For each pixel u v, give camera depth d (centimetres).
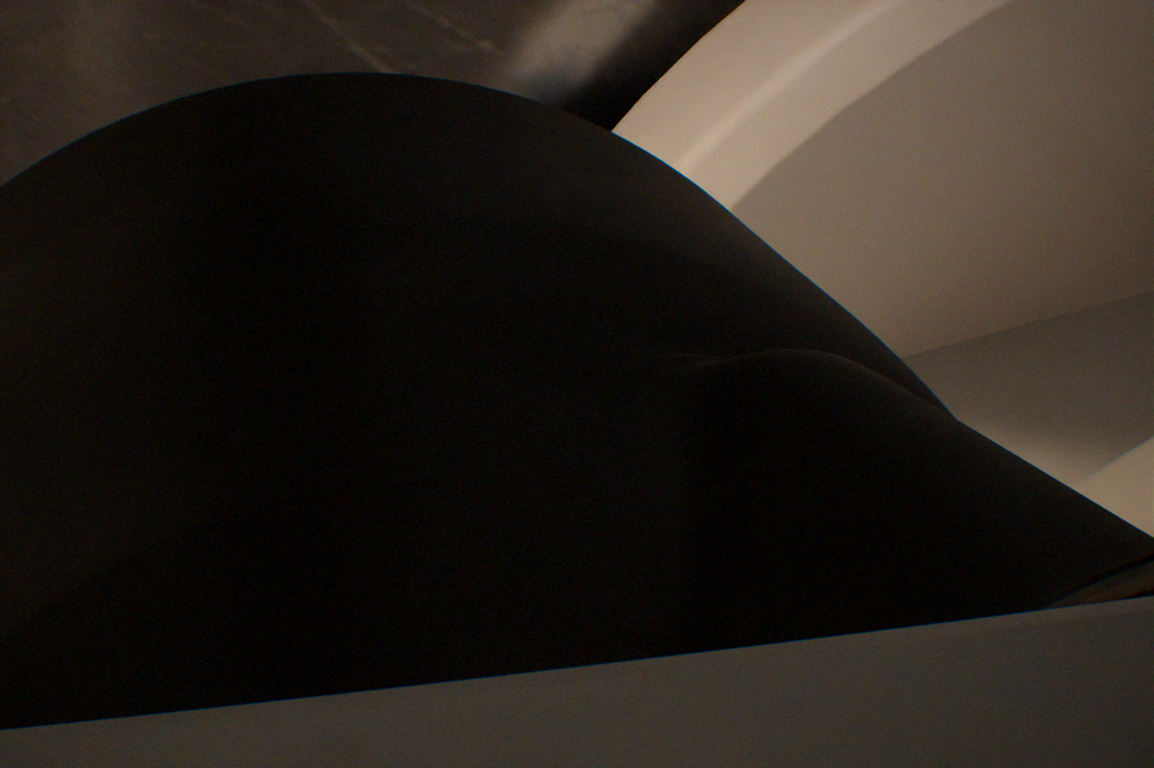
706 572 13.1
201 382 15.0
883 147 36.4
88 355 15.7
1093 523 11.3
